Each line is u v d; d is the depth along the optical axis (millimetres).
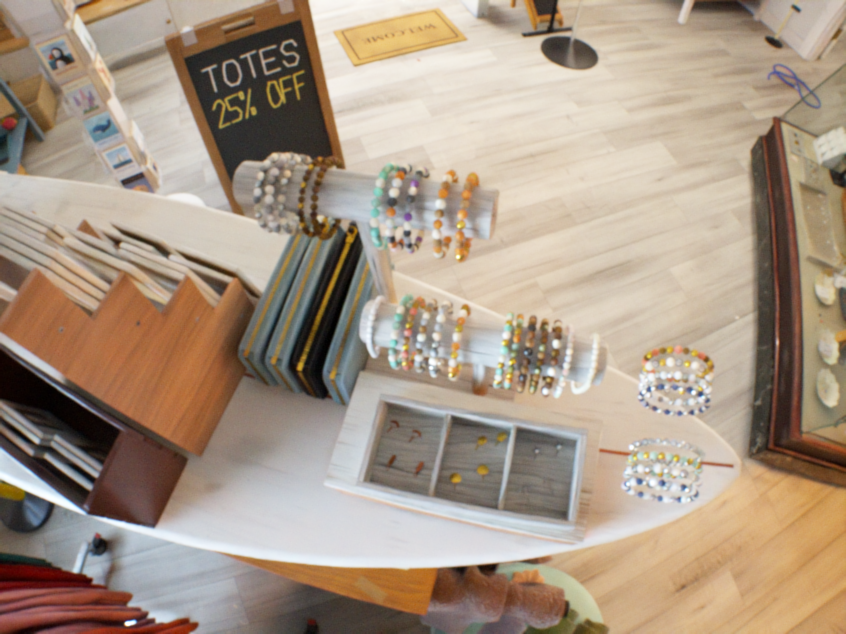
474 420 516
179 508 554
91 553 1520
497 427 522
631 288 2149
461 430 525
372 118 2602
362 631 1532
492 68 2822
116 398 401
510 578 1249
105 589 1115
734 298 2136
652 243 2262
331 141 2186
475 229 398
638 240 2268
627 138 2581
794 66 3114
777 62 3113
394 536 546
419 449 520
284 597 1576
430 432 527
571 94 2733
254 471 579
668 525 1691
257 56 1778
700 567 1611
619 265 2202
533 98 2702
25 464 425
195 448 565
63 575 1014
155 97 2737
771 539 1639
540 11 2974
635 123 2642
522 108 2659
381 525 552
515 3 3144
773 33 3328
